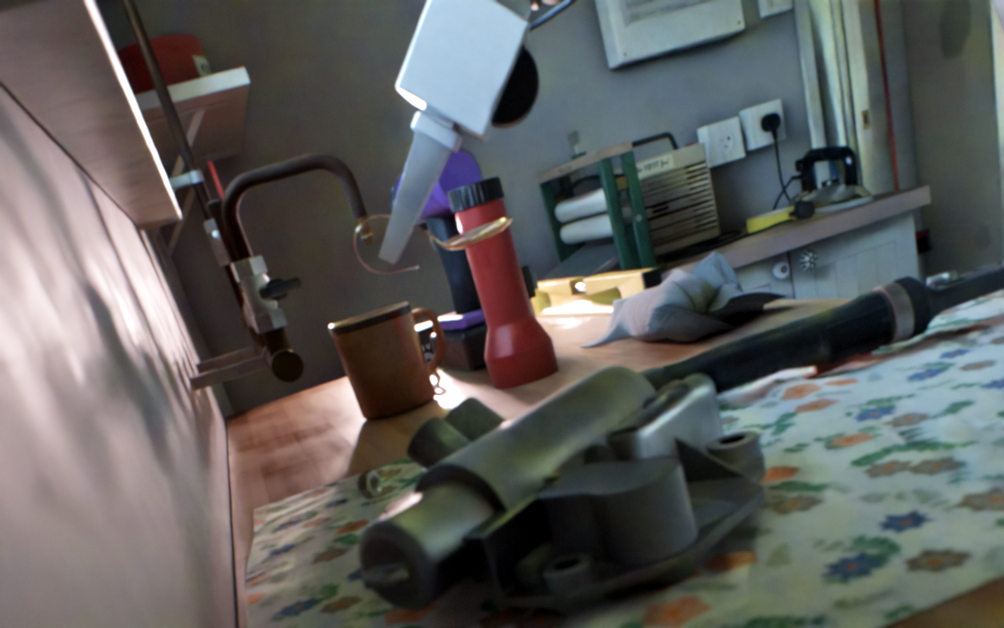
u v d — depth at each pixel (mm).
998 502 333
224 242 879
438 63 588
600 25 1914
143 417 422
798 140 2127
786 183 2150
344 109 1819
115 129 522
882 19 4024
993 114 3808
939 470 377
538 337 858
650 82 1984
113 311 472
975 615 268
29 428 211
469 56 587
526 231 2001
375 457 744
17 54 351
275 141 1799
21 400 214
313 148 1824
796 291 1852
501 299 844
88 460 262
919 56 4048
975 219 4095
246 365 876
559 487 356
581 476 361
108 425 319
